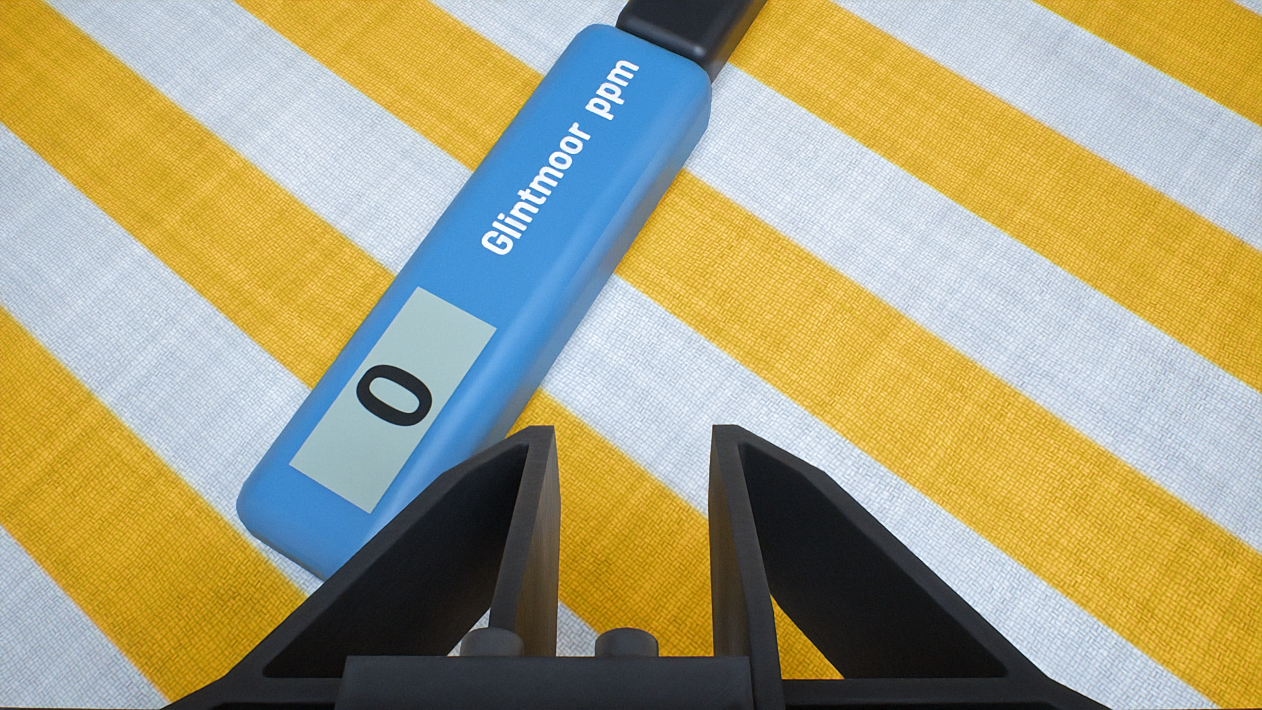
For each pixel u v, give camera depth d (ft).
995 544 0.566
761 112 0.688
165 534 0.586
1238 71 0.687
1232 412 0.591
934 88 0.690
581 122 0.613
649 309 0.632
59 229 0.672
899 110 0.684
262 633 0.562
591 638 0.554
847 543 0.342
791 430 0.597
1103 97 0.682
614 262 0.617
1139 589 0.553
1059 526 0.568
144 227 0.670
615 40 0.638
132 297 0.649
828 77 0.697
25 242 0.669
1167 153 0.663
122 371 0.629
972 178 0.661
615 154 0.603
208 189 0.680
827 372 0.611
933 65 0.698
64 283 0.655
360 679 0.189
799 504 0.360
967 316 0.622
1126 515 0.569
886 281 0.633
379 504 0.524
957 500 0.577
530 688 0.188
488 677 0.189
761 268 0.640
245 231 0.666
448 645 0.387
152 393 0.622
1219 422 0.589
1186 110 0.676
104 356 0.633
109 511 0.593
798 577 0.380
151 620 0.567
